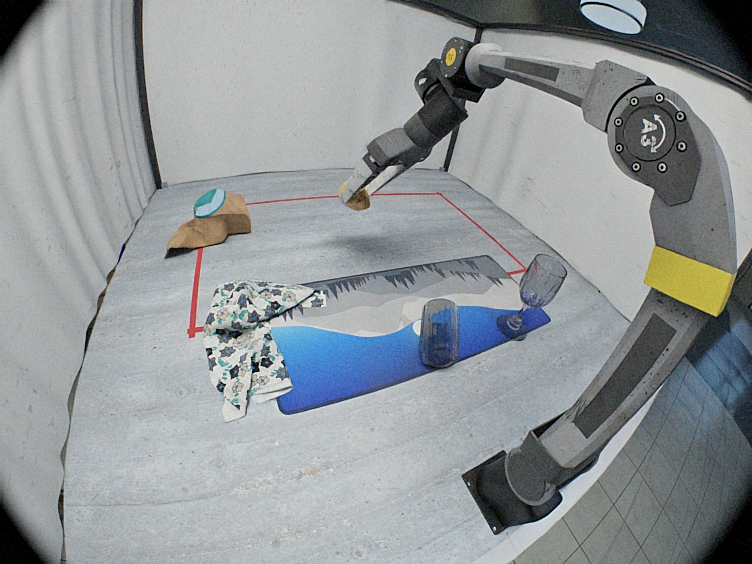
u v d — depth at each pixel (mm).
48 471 157
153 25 463
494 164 988
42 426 180
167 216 660
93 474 202
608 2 1083
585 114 134
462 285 597
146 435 268
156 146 710
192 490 238
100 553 135
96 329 361
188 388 336
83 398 269
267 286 506
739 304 2727
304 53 718
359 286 549
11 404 139
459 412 376
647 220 516
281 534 226
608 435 146
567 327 545
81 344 320
